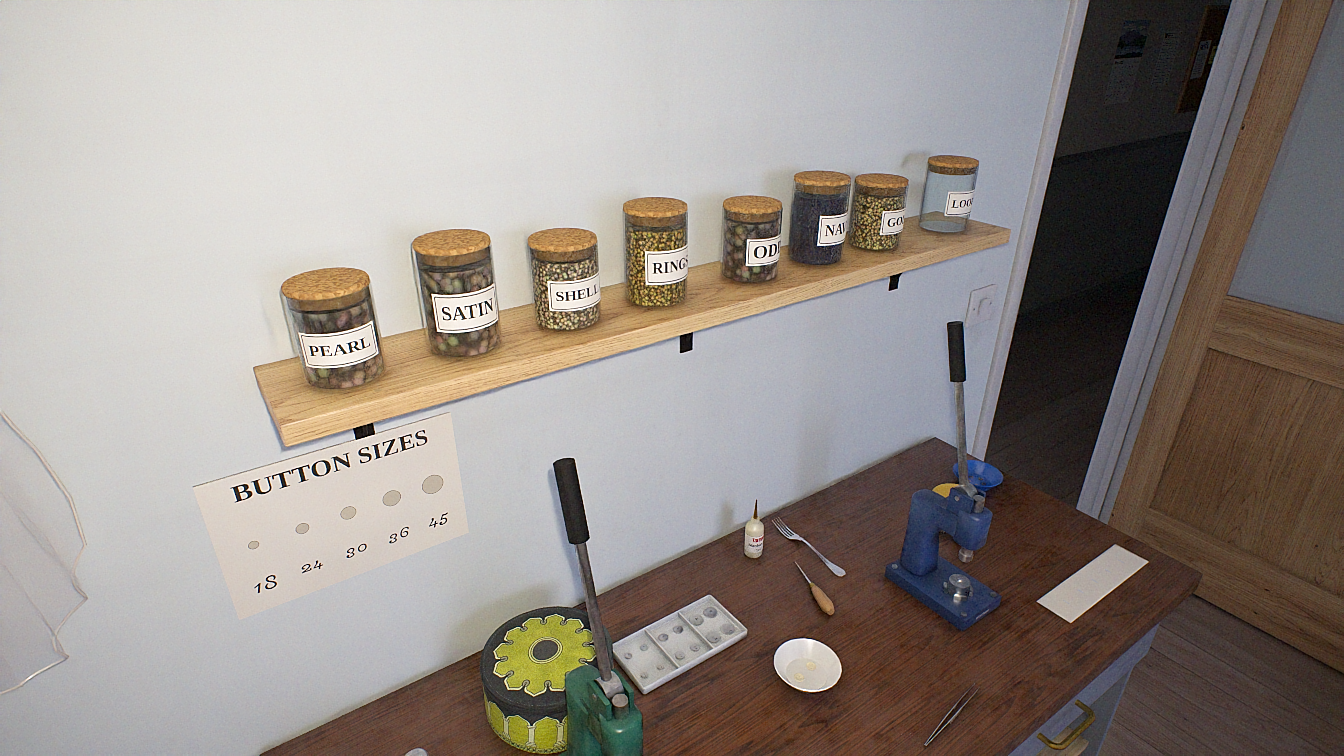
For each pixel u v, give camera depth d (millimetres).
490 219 925
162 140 707
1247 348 2213
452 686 1106
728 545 1391
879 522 1451
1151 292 2432
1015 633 1196
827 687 1070
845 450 1567
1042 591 1281
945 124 1357
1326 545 2191
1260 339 2180
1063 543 1394
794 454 1470
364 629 1044
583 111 942
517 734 1001
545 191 953
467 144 874
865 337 1459
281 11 723
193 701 938
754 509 1327
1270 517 2292
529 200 945
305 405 748
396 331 909
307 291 725
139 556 836
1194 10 4297
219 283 780
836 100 1182
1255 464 2288
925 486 1558
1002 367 1797
